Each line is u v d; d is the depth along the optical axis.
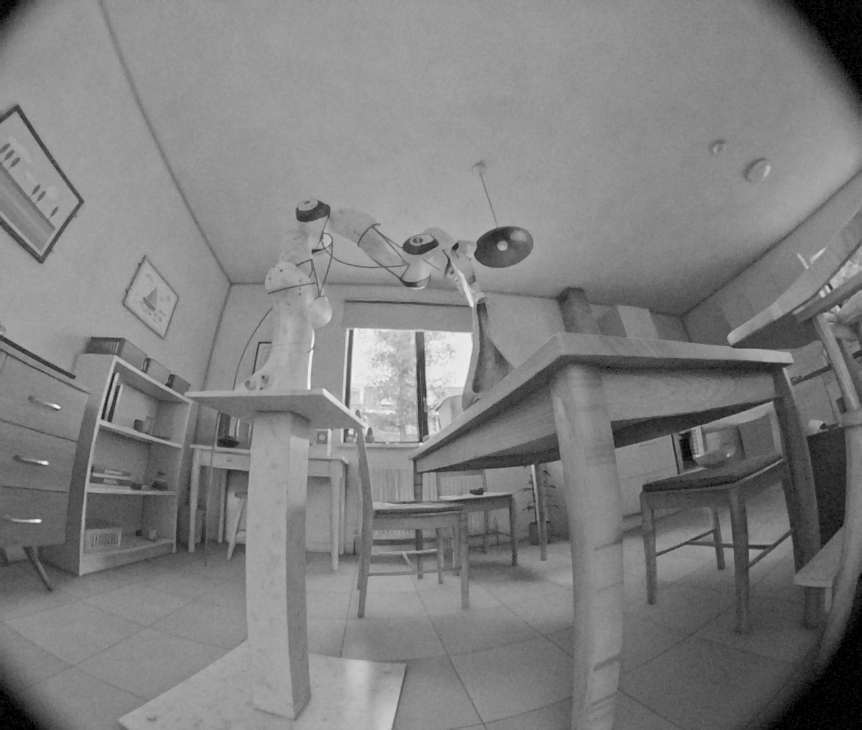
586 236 2.365
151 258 1.602
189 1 0.683
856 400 0.143
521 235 1.469
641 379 0.383
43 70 0.431
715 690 0.210
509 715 0.362
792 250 1.721
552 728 0.295
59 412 0.663
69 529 0.722
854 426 0.138
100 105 0.826
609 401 0.361
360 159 1.770
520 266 2.811
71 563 0.662
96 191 1.008
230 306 2.805
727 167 1.384
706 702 0.196
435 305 3.042
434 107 1.439
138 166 1.275
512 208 2.155
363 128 1.560
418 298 3.074
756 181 1.335
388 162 1.802
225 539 1.928
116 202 1.177
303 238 0.908
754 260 2.240
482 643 0.703
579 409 0.334
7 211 0.530
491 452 0.636
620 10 0.742
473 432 0.764
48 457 0.590
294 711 0.354
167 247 1.763
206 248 2.329
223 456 1.765
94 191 0.994
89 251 1.055
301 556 0.571
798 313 0.235
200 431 2.268
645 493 0.831
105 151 0.982
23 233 0.634
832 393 1.153
